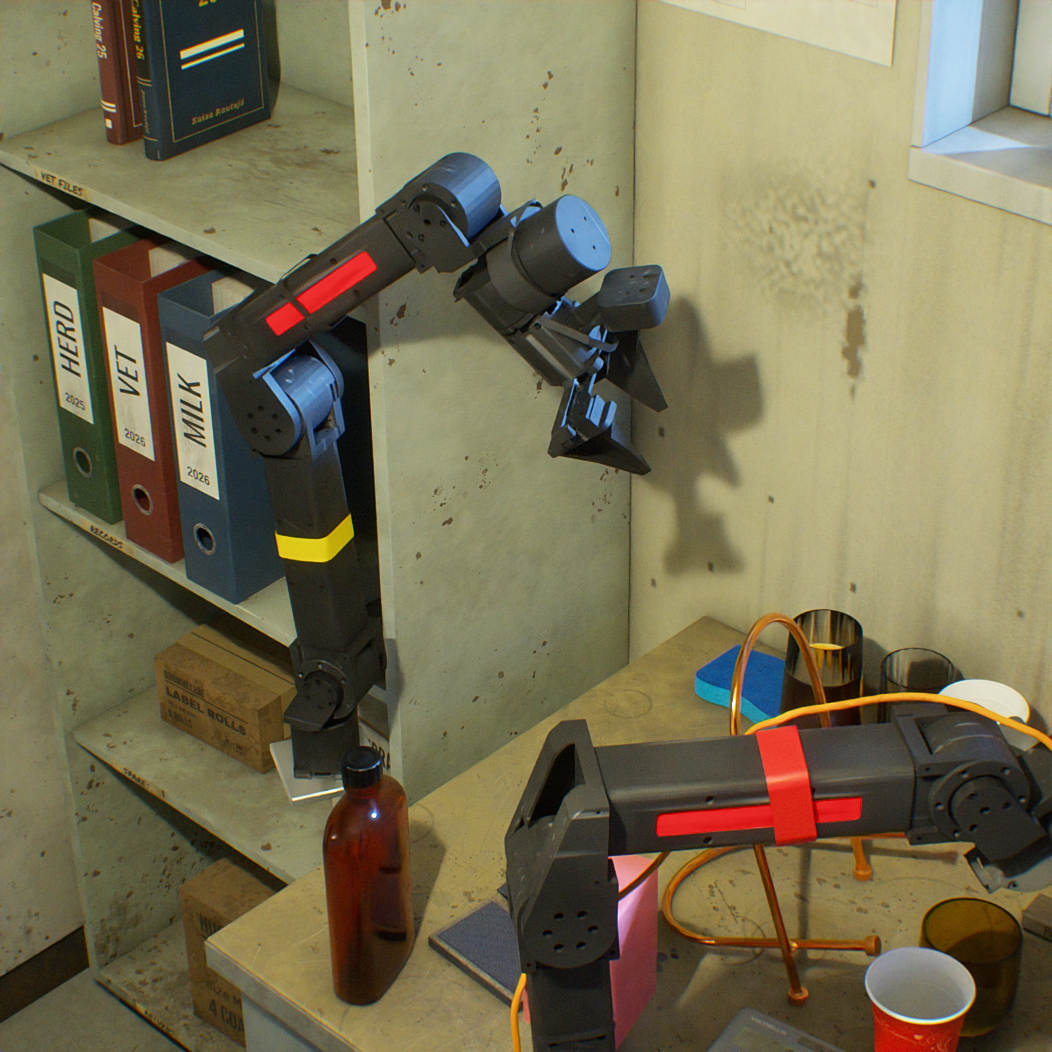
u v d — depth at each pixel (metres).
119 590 2.651
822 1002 1.826
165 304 2.182
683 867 1.955
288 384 1.868
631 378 1.846
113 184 2.206
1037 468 1.935
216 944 1.896
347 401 2.338
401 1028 1.809
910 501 2.050
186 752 2.632
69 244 2.362
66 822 2.834
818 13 1.908
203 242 2.101
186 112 2.254
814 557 2.163
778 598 2.220
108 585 2.635
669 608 2.338
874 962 1.705
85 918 2.820
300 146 2.280
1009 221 1.857
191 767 2.608
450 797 2.055
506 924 1.892
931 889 1.940
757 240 2.057
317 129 2.317
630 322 1.723
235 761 2.616
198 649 2.648
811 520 2.147
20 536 2.615
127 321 2.252
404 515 2.058
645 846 1.337
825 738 1.360
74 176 2.224
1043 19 1.901
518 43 1.949
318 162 2.244
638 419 2.260
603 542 2.302
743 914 1.916
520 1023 1.811
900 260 1.952
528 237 1.698
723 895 1.937
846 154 1.948
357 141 1.871
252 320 1.843
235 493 2.251
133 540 2.411
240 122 2.313
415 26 1.851
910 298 1.959
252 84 2.308
